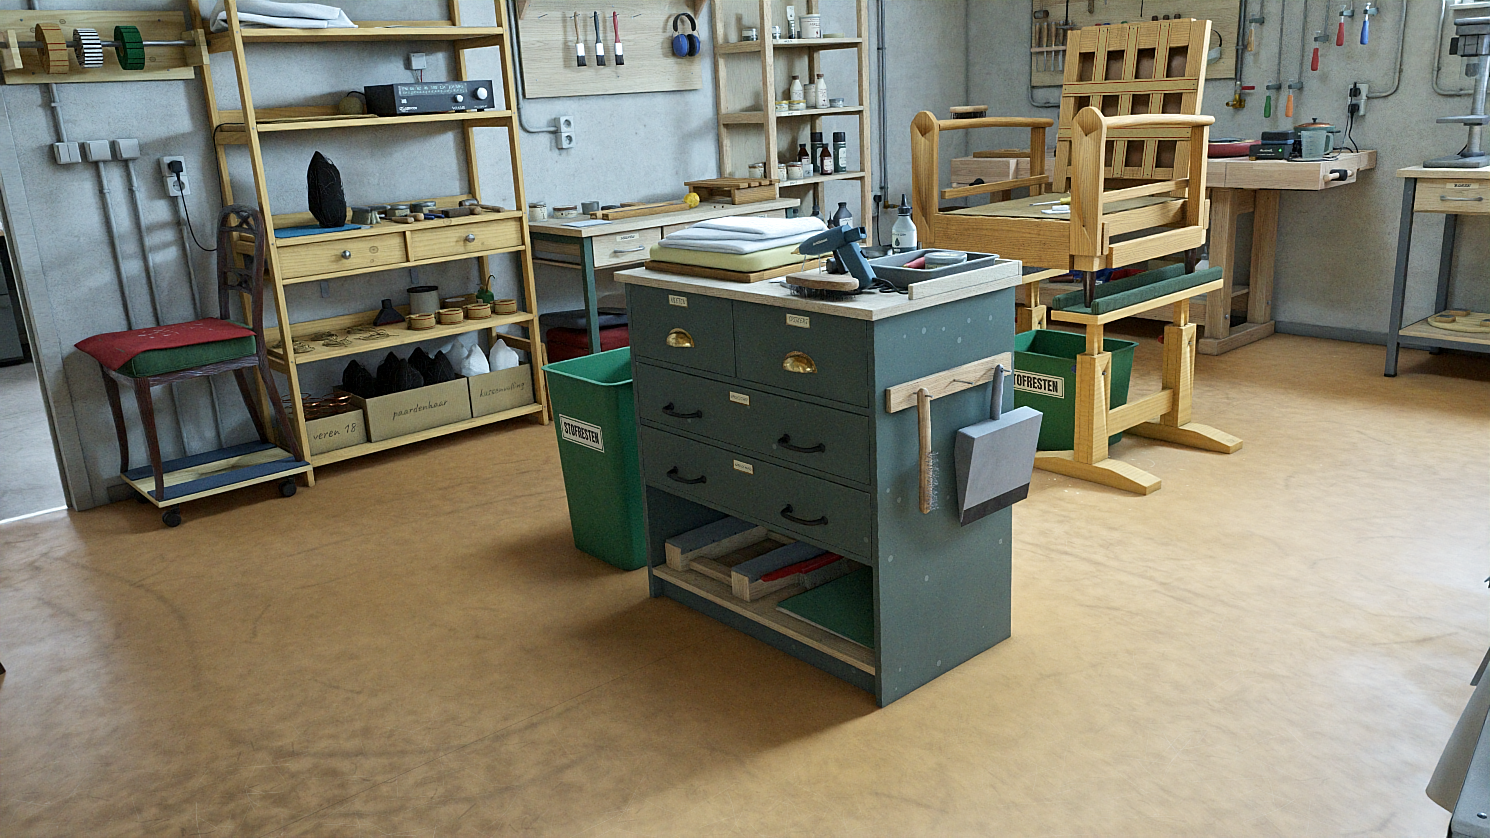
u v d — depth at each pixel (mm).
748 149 5749
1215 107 5707
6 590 3380
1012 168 5820
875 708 2501
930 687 2575
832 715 2482
